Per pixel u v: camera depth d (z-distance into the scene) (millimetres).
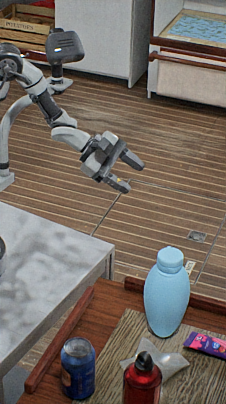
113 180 1571
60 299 1640
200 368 1488
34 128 3908
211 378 1464
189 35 4096
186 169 3564
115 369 1489
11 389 2060
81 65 4374
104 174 1561
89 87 4338
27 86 1501
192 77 3957
